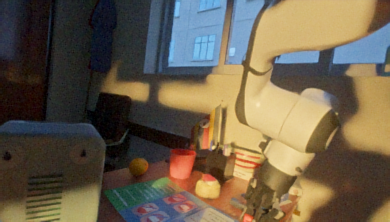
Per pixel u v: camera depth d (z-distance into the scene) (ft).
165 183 2.214
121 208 1.646
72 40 6.146
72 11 6.033
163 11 5.155
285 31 0.698
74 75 6.333
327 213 2.514
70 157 1.109
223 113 3.502
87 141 1.155
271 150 1.430
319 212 2.568
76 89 6.439
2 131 0.977
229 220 1.652
